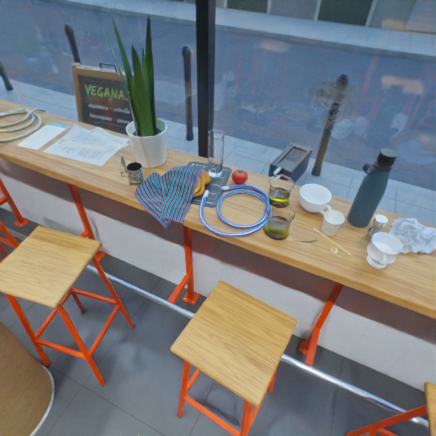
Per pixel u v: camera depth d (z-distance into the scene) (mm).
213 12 1085
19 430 1368
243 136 3680
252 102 4359
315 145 3583
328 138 2702
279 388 1626
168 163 1237
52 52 5647
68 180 1172
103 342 1774
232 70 5243
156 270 2072
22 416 1349
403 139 3743
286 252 927
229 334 1045
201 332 1047
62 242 1312
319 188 1063
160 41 6323
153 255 1967
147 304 1954
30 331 1436
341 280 881
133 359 1711
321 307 1571
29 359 1397
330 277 893
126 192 1104
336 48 6315
